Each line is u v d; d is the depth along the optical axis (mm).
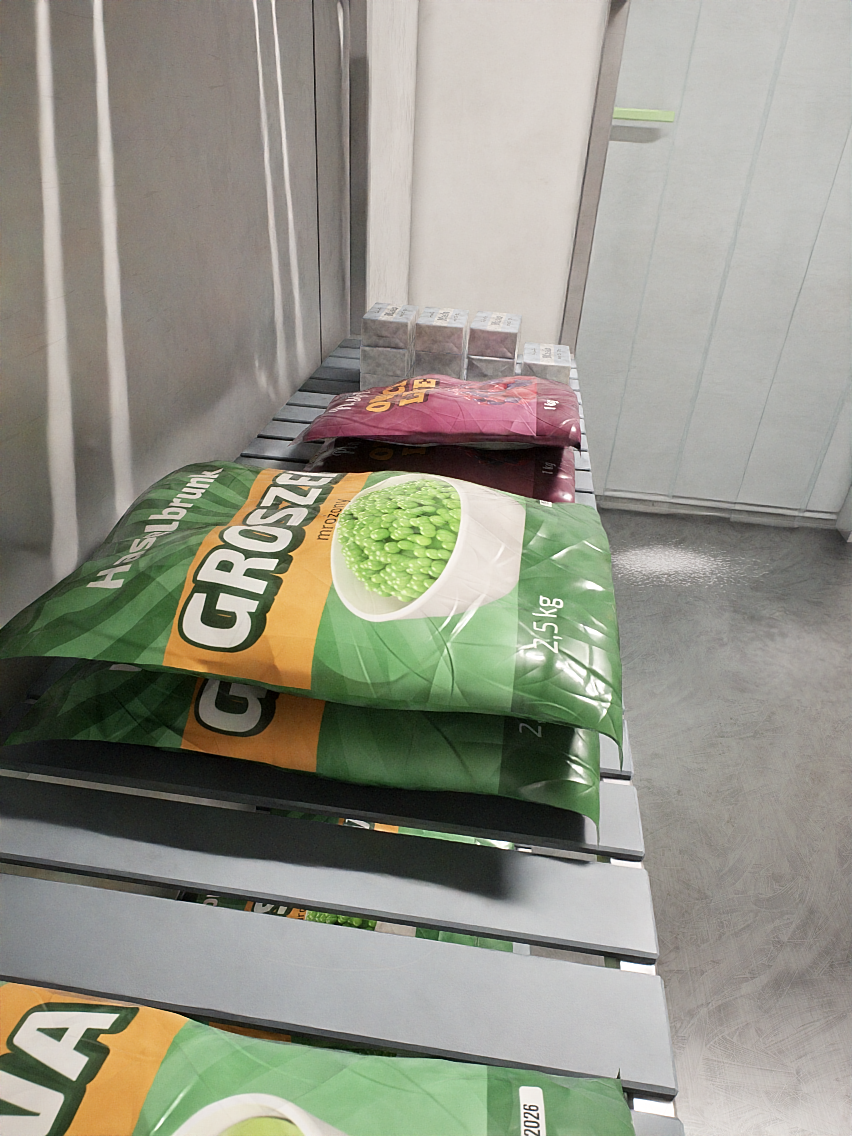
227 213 746
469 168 1818
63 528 525
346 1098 251
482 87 1728
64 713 423
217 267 737
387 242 1614
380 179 1465
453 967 341
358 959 341
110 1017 276
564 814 420
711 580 1968
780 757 1422
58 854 380
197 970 333
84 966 332
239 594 389
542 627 386
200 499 492
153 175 593
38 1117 240
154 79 577
